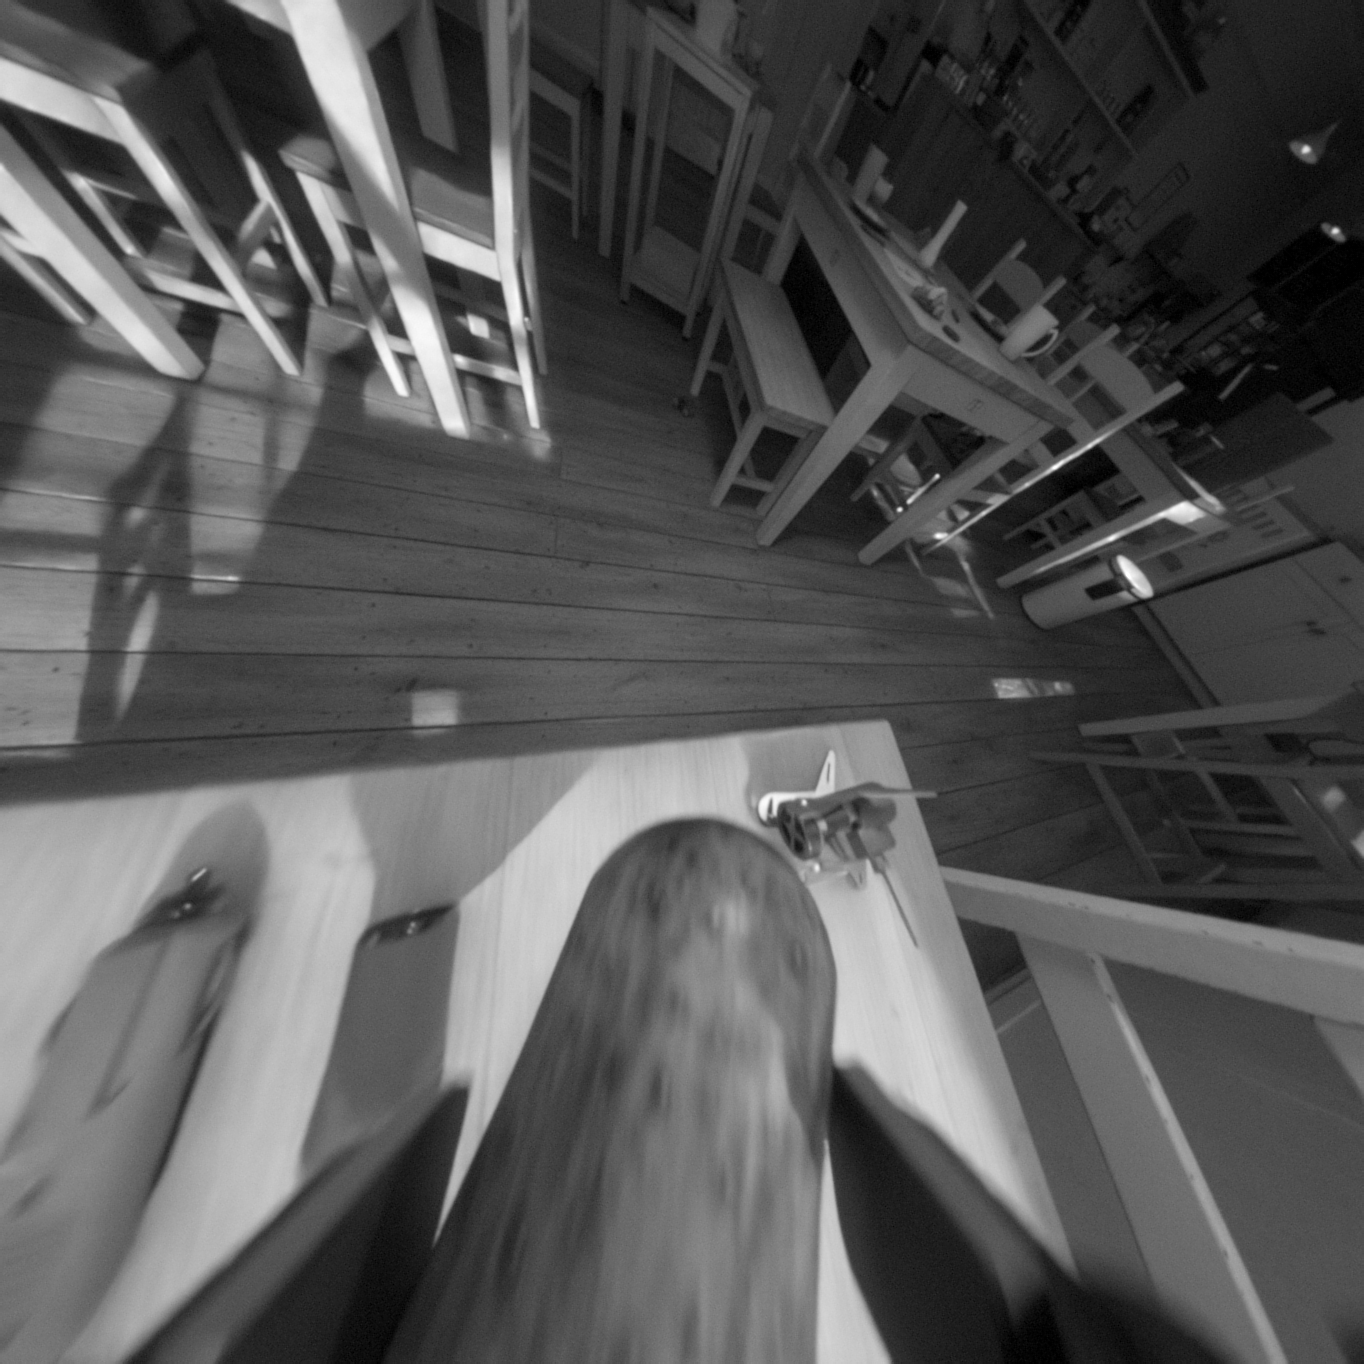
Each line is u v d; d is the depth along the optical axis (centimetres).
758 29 270.9
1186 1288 19.5
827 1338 9.7
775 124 308.4
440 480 96.0
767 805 15.4
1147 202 385.9
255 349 91.4
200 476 75.1
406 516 88.3
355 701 69.2
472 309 117.3
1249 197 391.9
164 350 76.2
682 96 294.4
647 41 111.0
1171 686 238.4
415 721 71.5
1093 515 192.8
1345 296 224.2
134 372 78.5
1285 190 389.8
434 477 95.7
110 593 62.4
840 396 229.4
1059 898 24.9
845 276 93.8
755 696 105.7
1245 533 217.2
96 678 57.7
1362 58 312.1
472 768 12.0
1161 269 446.0
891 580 160.9
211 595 67.6
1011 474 302.4
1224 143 352.3
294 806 10.1
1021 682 167.0
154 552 67.0
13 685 54.2
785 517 121.4
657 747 14.7
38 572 60.2
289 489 80.6
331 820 10.2
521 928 10.8
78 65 53.3
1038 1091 63.0
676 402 150.6
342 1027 7.5
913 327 70.9
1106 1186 49.0
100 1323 6.4
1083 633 219.0
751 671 109.1
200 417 79.8
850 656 129.1
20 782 50.8
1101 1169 50.9
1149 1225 20.8
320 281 108.7
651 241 157.0
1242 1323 18.0
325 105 52.3
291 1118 8.0
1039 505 295.9
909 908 16.0
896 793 13.0
